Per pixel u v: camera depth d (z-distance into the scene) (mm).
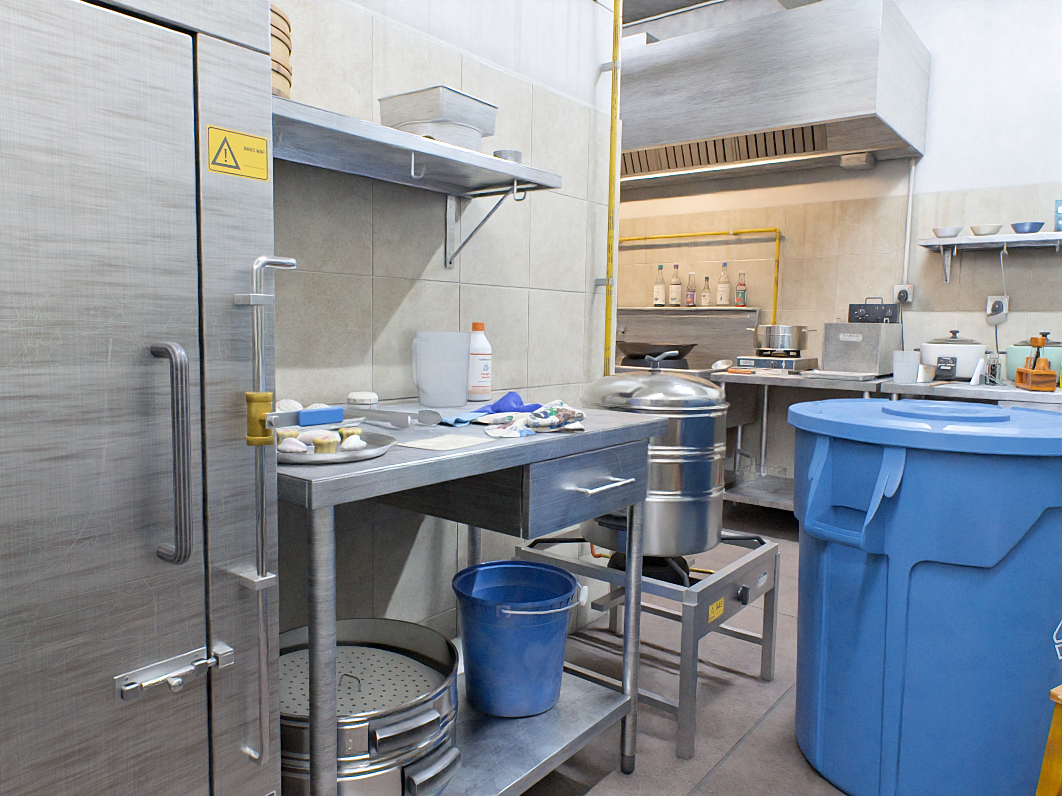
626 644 1740
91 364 748
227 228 847
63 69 710
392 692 1430
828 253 4163
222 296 849
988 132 3665
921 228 3868
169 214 798
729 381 3810
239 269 862
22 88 685
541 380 2340
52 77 704
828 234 4157
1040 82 3525
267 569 920
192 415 833
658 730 1967
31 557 719
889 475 1527
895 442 1522
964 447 1457
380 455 1147
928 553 1520
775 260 4290
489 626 1602
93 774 778
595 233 2515
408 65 1831
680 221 4707
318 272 1673
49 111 704
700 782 1748
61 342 726
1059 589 1515
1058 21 3468
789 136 4062
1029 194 3573
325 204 1673
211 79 821
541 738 1554
